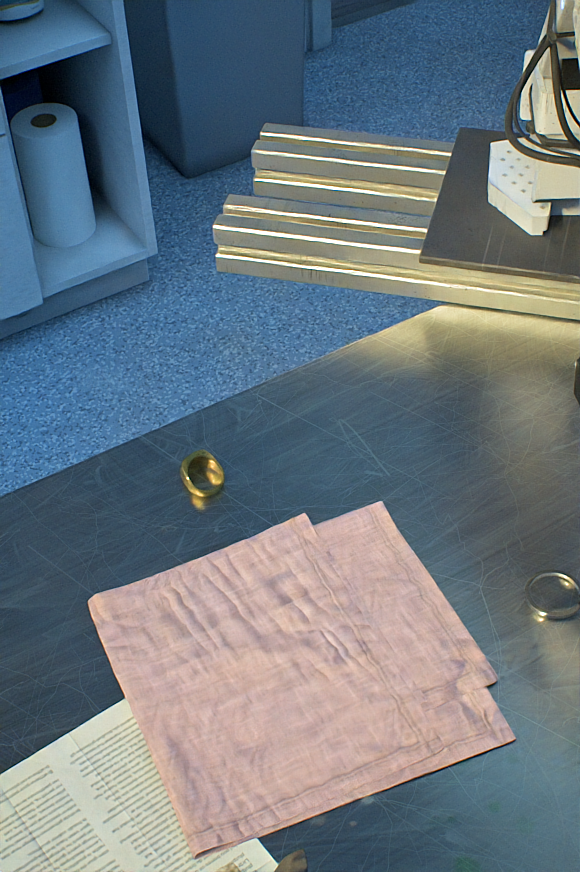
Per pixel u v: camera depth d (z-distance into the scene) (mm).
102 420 2119
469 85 2790
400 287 888
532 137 905
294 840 618
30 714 673
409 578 722
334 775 638
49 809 634
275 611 707
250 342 2236
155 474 789
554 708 663
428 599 711
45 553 749
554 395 822
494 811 624
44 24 2012
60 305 2296
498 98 2749
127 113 2068
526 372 837
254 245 895
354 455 793
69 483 786
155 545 750
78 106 2279
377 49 2913
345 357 855
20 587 732
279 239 886
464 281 878
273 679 677
